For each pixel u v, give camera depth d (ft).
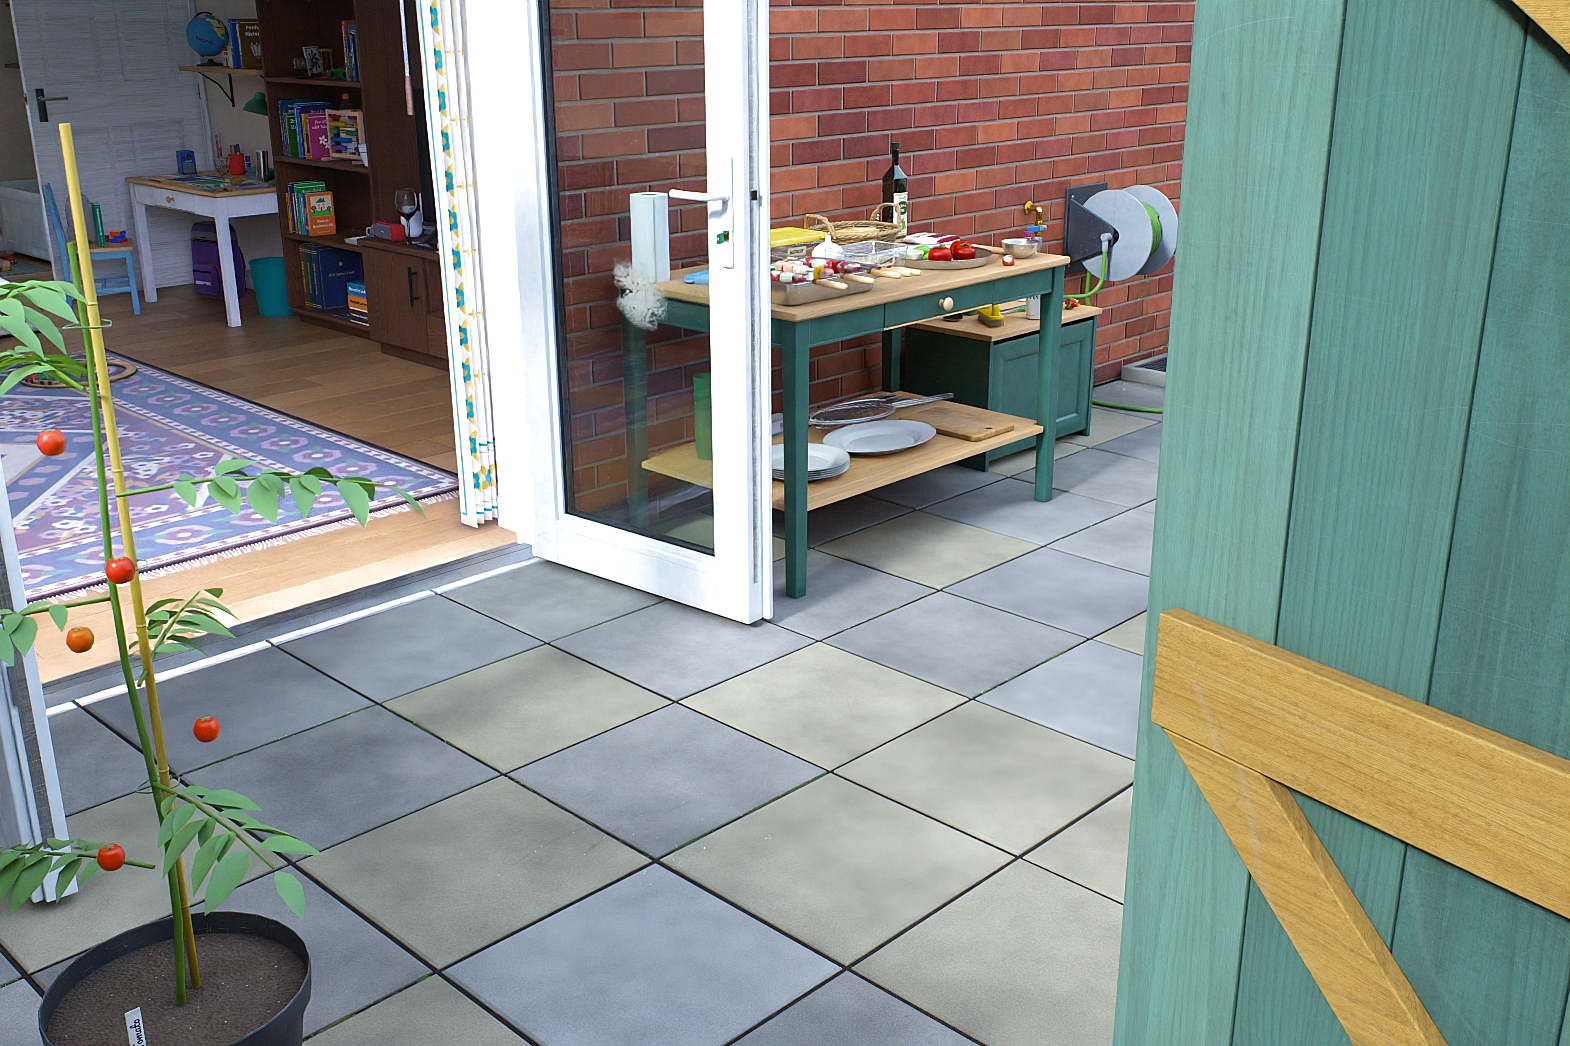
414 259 20.252
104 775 9.946
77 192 5.322
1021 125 17.369
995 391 15.979
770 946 8.127
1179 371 3.584
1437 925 3.299
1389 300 3.103
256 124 25.207
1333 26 3.086
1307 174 3.201
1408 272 3.056
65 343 22.463
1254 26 3.236
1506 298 2.901
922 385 16.486
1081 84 18.020
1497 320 2.924
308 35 22.890
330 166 21.870
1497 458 2.978
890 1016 7.560
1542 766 2.957
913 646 11.854
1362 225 3.119
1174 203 20.117
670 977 7.872
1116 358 19.954
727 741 10.360
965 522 14.650
